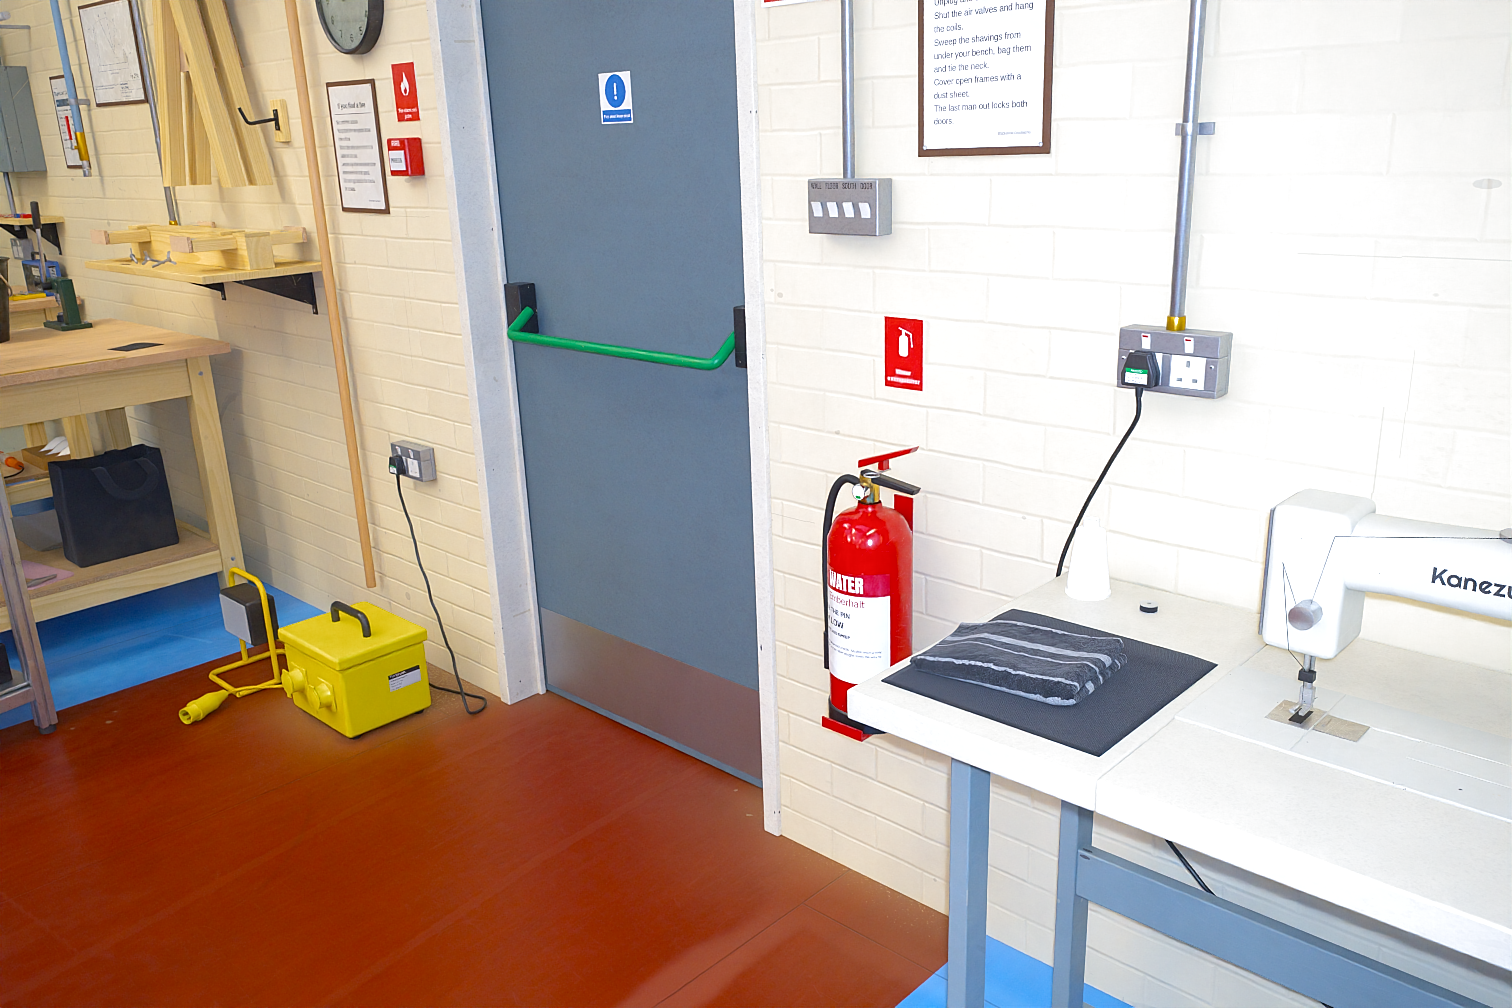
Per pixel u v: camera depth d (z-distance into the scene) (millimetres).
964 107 1835
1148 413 1755
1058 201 1773
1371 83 1454
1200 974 1926
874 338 2070
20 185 4915
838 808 2421
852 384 2128
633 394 2707
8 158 4558
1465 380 1461
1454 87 1396
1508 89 1360
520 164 2788
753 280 2216
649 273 2573
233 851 2576
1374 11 1433
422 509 3286
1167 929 1739
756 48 2095
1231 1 1541
